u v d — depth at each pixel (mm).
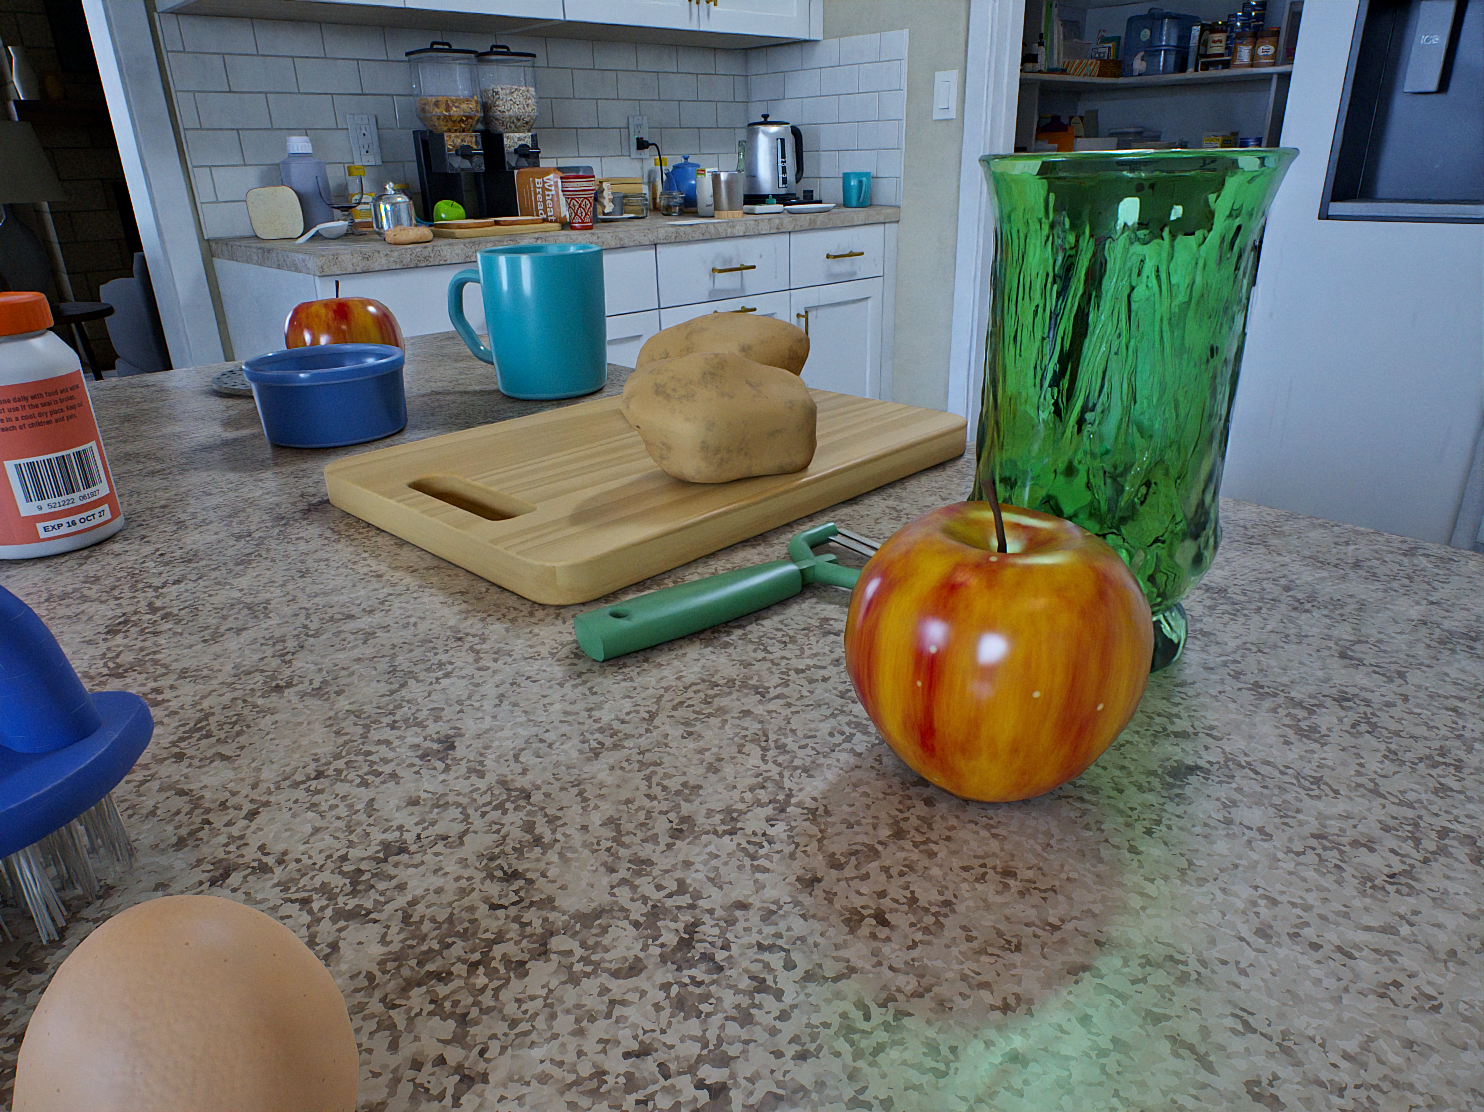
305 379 547
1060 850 230
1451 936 202
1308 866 222
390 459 481
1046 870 223
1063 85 3938
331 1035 144
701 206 2622
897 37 2703
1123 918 209
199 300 2251
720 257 2465
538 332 644
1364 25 1297
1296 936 203
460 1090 174
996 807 245
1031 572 219
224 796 257
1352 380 1426
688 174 2784
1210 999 189
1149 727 277
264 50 2212
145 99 2081
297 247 1975
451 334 936
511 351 654
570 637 338
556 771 264
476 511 450
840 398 578
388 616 357
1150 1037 181
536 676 313
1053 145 3848
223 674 319
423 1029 186
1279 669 306
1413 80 1337
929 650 223
